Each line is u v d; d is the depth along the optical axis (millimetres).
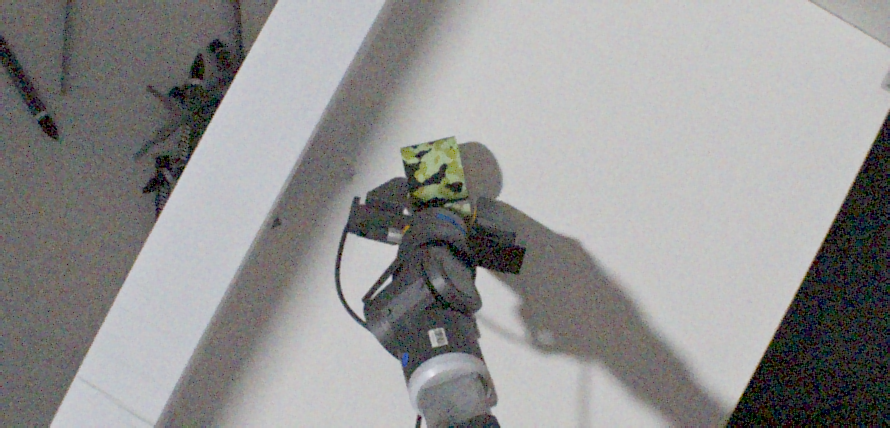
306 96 484
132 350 482
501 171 1233
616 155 1234
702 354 1229
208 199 483
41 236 1231
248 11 1237
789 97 1235
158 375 482
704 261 1231
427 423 907
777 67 1236
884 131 2083
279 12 485
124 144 1234
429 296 970
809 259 1231
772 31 1237
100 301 1230
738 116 1234
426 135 1234
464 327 956
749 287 1231
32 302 1230
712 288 1231
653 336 1229
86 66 1235
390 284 1004
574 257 1231
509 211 1232
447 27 1236
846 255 2078
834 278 2077
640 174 1233
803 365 2074
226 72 1161
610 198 1233
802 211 1232
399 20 1237
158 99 1235
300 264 1231
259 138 484
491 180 1233
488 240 1126
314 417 1227
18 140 1234
